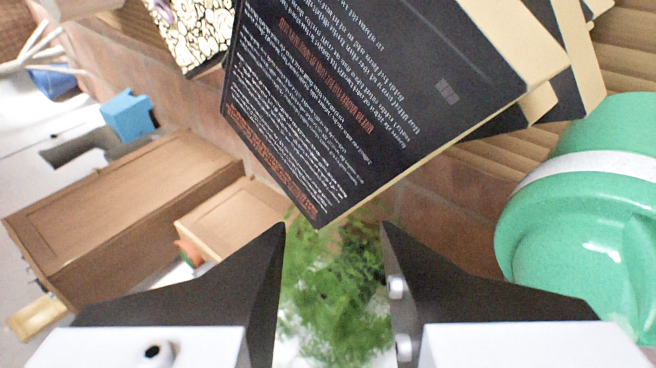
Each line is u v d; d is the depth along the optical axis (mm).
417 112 124
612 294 129
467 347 65
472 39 93
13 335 1558
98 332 69
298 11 139
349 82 140
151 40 590
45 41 2559
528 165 281
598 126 183
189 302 79
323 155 184
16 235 1442
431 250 104
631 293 127
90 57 2564
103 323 74
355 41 126
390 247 109
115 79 2461
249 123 226
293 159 210
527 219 161
